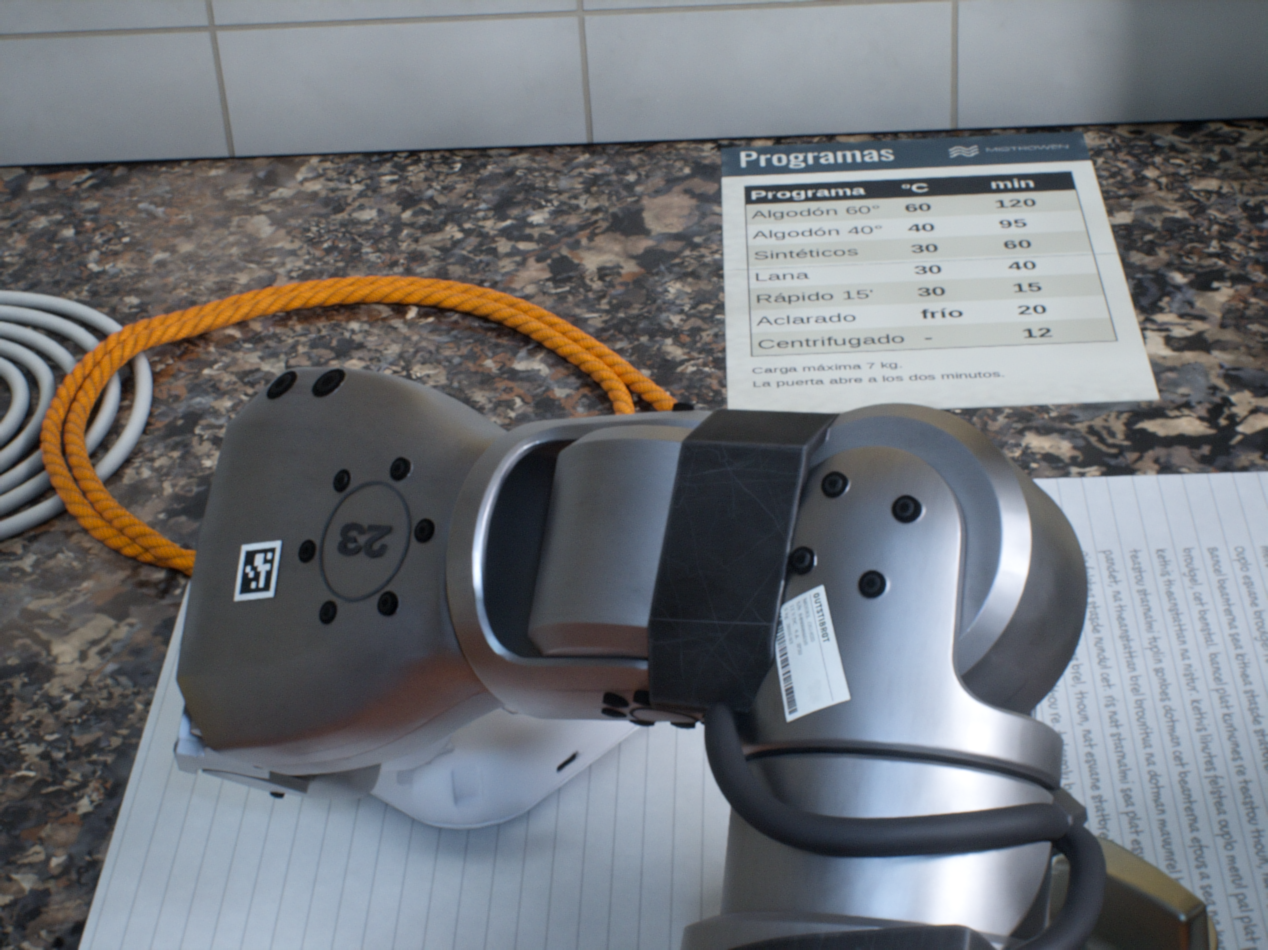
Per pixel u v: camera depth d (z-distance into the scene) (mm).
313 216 1072
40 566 873
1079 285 987
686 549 488
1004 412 918
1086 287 985
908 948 440
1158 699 779
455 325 991
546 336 968
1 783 779
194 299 1020
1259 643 799
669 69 1089
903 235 1027
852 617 467
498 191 1081
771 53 1084
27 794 774
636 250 1032
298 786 637
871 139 1101
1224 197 1041
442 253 1039
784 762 468
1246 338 950
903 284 995
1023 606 472
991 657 472
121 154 1118
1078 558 499
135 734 795
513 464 523
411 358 972
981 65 1084
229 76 1097
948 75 1087
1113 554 842
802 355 956
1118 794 745
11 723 803
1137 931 618
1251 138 1082
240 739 562
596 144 1113
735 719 479
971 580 470
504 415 935
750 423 497
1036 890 467
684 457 494
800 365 950
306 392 576
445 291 998
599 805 754
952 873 455
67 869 745
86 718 803
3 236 1073
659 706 489
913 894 453
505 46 1086
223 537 575
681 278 1011
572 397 943
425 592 533
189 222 1074
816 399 930
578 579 497
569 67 1090
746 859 470
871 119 1098
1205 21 1070
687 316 987
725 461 490
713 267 1017
